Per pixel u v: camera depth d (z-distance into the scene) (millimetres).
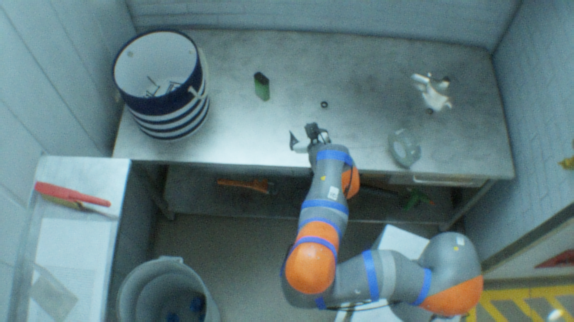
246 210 2464
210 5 1945
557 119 1478
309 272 1060
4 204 1107
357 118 1865
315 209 1236
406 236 1621
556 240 1615
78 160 1340
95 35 1645
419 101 1901
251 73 1965
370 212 2452
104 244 1227
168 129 1729
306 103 1897
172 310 2404
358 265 1144
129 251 2181
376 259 1132
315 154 1452
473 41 2025
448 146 1809
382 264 1123
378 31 2041
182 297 2435
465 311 1130
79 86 1554
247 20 2030
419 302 1133
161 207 2411
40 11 1210
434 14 1894
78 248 1221
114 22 1820
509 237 1862
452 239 1182
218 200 2489
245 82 1945
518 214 1790
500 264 1977
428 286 1113
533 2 1606
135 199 2272
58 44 1358
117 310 1810
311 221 1186
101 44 1713
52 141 1381
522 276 2274
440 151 1800
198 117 1782
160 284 2187
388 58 1999
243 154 1800
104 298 1162
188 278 2137
